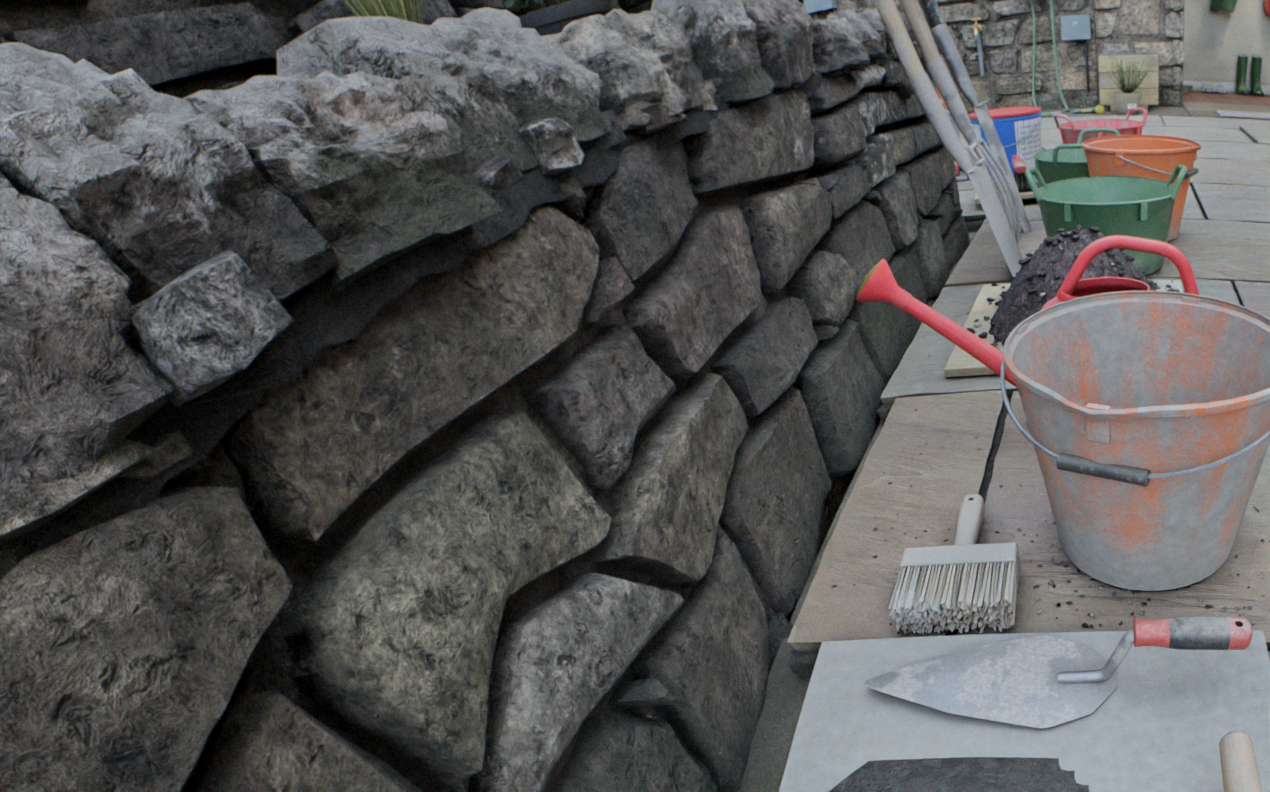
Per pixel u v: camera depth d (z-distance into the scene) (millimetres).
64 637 114
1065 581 808
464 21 275
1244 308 669
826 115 851
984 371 1119
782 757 758
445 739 323
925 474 954
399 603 292
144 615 142
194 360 144
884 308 1207
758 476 808
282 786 219
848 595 816
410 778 332
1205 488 640
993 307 1280
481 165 306
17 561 100
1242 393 731
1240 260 1477
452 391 325
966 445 993
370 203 218
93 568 123
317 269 197
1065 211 1236
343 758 257
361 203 212
